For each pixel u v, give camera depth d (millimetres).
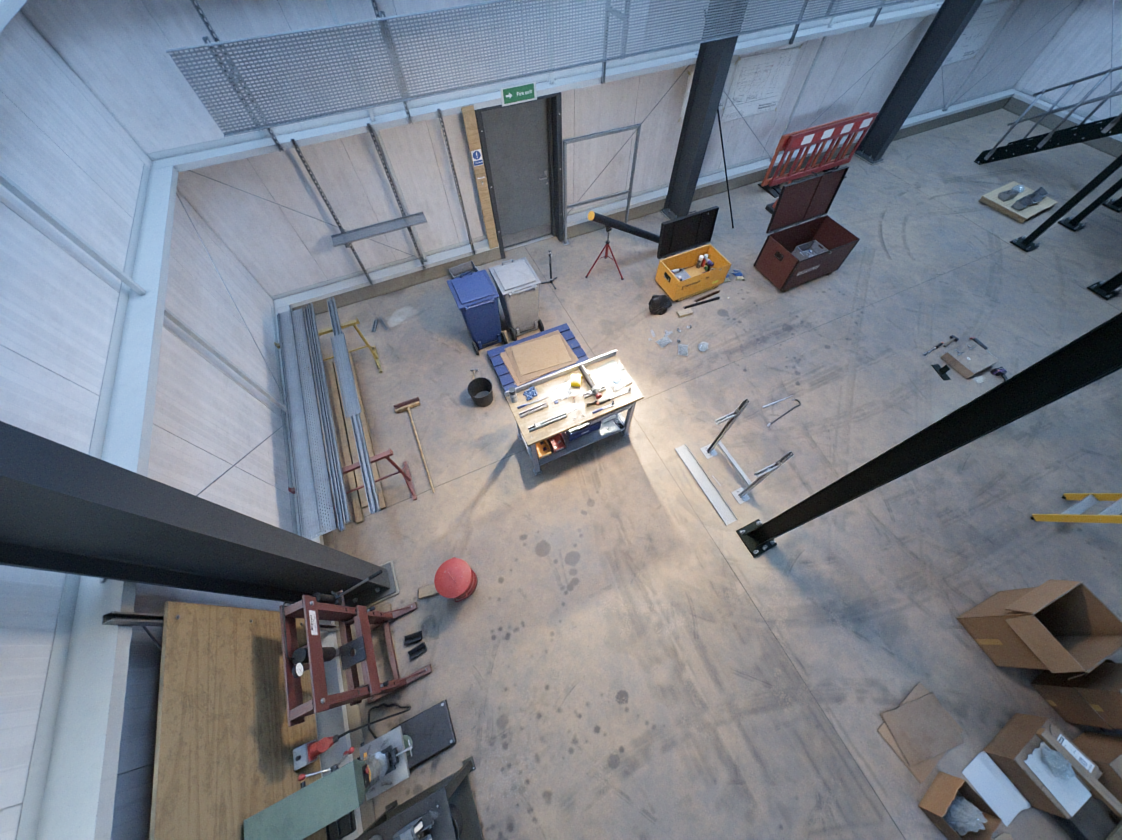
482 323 5039
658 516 4236
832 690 3431
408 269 5901
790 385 5118
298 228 5001
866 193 7393
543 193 6128
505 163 5518
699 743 3251
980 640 3569
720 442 4341
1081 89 8201
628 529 4165
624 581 3900
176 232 3881
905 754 3195
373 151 4698
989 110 9031
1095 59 7919
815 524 4181
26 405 1977
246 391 3986
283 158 4386
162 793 1656
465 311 4739
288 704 2189
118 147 3513
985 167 7844
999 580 3884
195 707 1936
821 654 3570
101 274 2766
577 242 6682
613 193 6289
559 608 3778
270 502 3647
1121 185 6195
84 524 1624
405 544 4098
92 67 3354
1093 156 8039
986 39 7515
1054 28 8097
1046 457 4568
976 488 4378
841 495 2824
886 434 4737
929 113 8427
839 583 3879
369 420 4881
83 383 2319
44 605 1735
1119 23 7537
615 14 4104
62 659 1719
